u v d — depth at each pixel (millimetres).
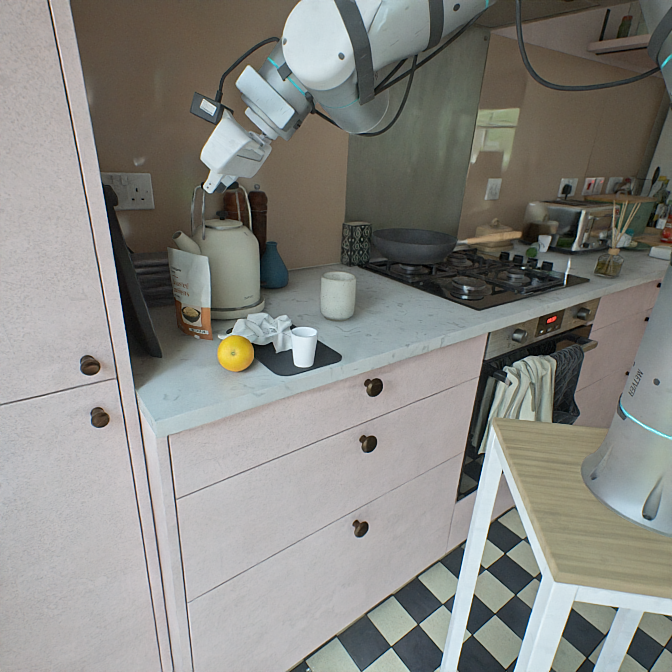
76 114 557
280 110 685
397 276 1401
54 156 559
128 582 851
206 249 967
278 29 1178
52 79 534
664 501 547
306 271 1449
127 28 991
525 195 2097
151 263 1033
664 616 1395
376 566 1228
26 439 654
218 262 975
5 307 583
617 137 2405
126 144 1062
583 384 1684
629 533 547
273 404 801
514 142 1913
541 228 1943
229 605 919
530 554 1567
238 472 808
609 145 2386
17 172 544
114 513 781
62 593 776
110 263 636
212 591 875
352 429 961
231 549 866
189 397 714
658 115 2595
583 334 1511
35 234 575
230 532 849
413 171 1632
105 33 972
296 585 1035
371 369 896
